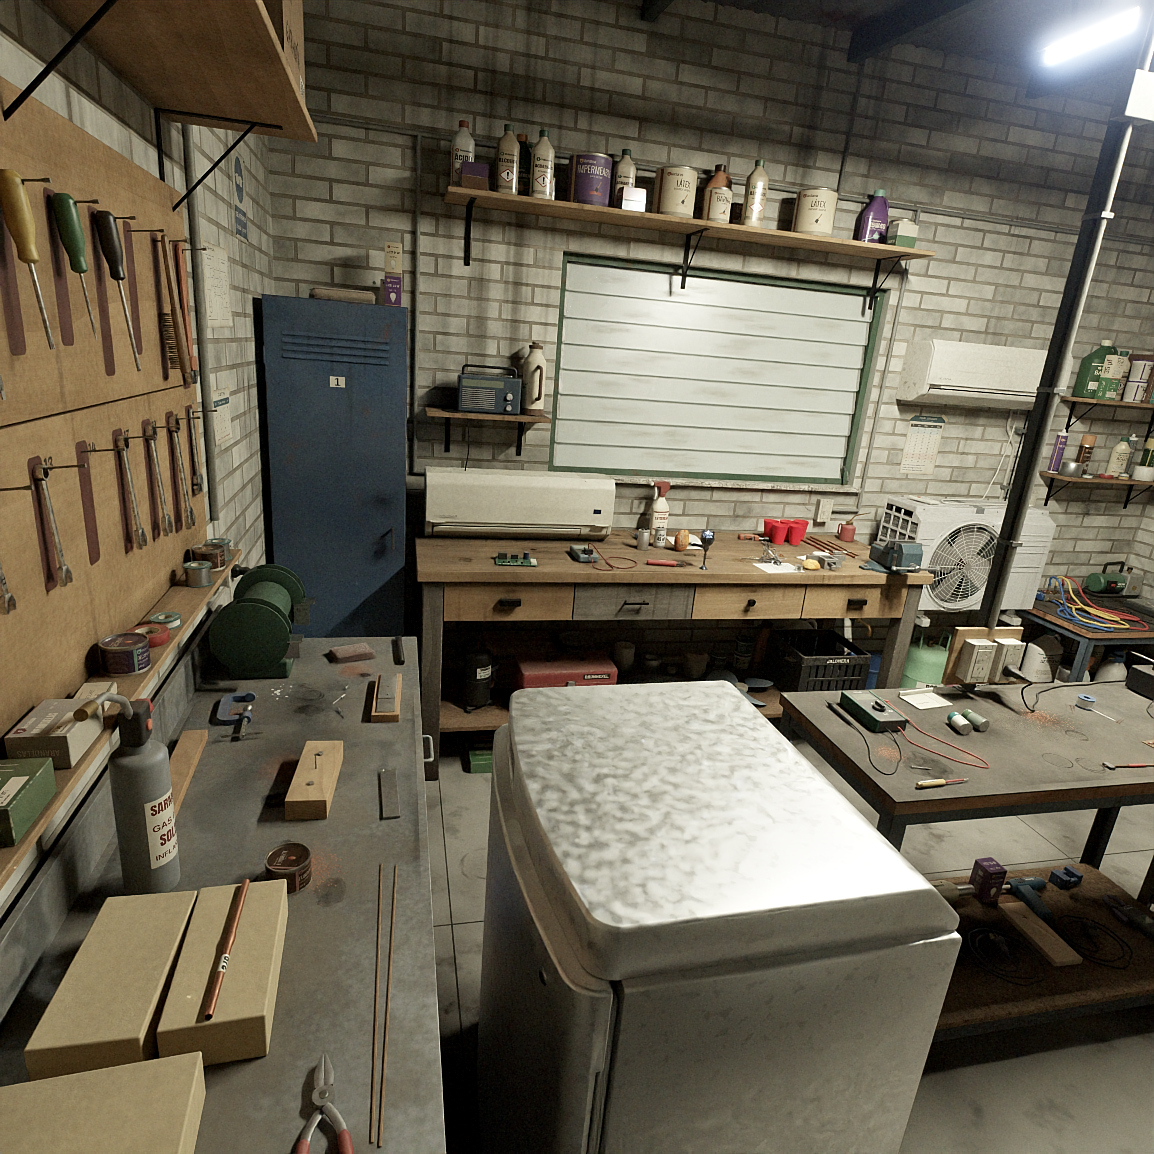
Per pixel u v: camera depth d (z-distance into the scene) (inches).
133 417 51.12
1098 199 66.85
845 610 122.73
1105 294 145.44
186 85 50.93
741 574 115.03
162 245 54.87
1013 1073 74.27
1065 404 151.42
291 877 42.90
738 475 141.66
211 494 74.17
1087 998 75.45
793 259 128.96
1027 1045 77.57
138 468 52.18
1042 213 136.96
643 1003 39.39
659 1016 40.01
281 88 49.85
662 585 113.40
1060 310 70.58
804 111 121.59
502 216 116.16
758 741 58.28
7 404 34.65
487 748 121.71
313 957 39.20
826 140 123.86
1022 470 74.74
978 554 147.87
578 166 109.97
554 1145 42.57
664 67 114.76
